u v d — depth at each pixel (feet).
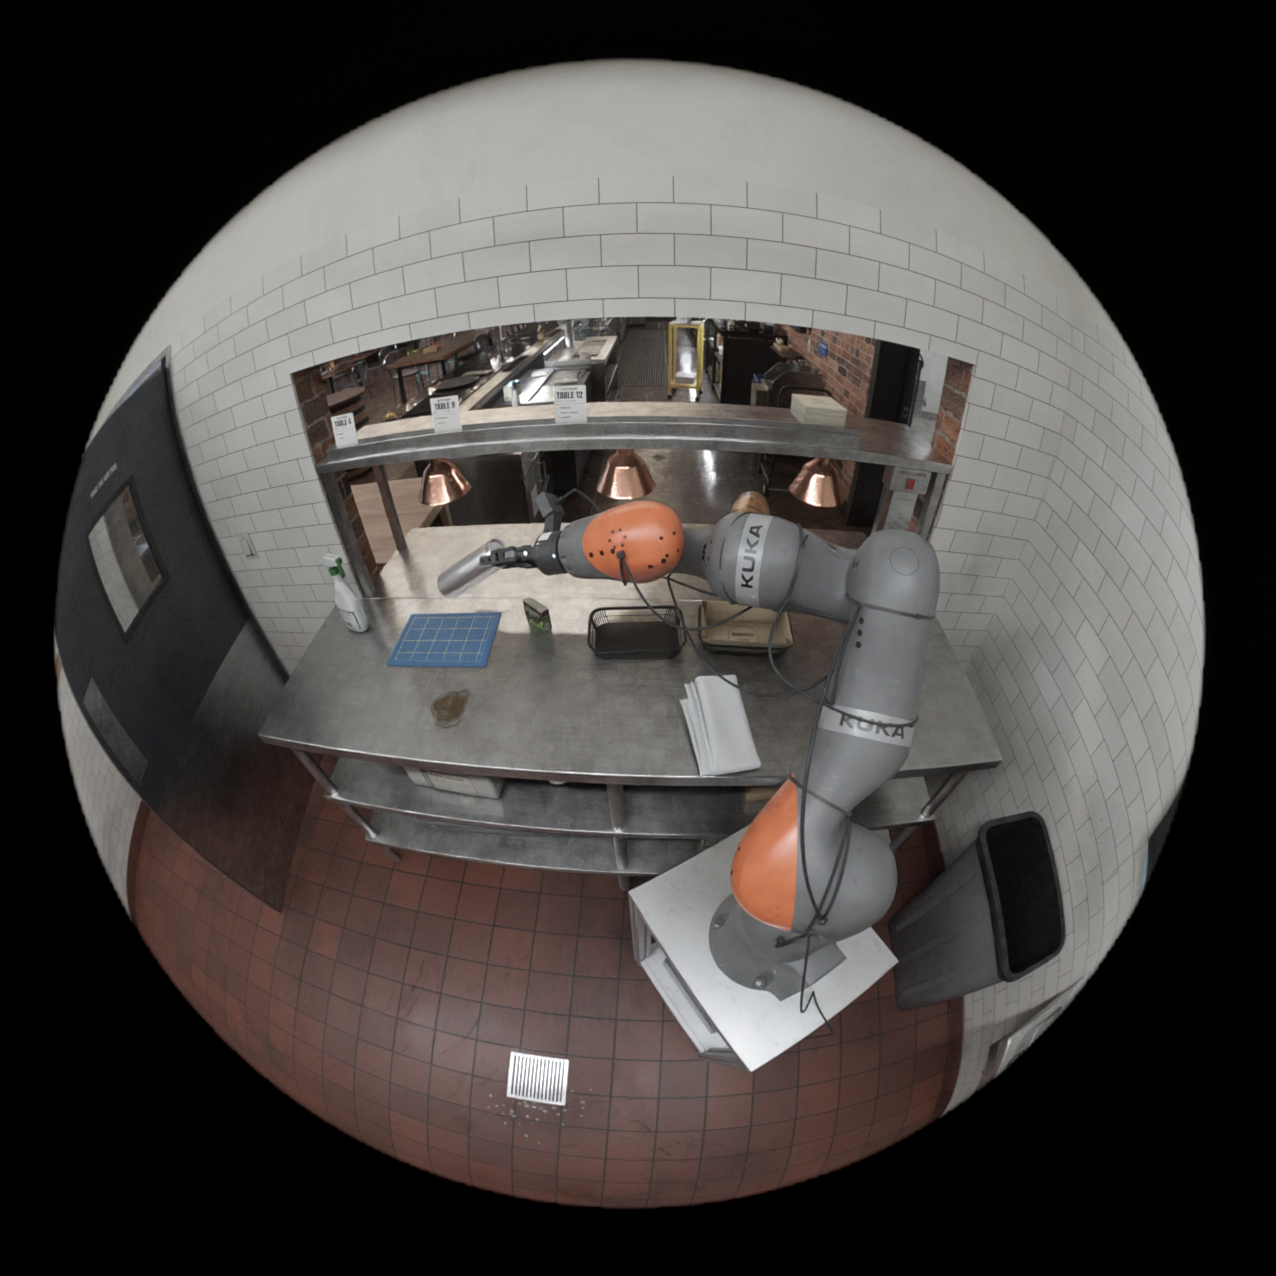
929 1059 3.294
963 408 3.274
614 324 27.485
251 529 4.400
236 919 4.648
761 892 1.841
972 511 3.865
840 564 2.205
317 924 4.947
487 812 4.468
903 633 1.754
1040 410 3.016
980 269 2.296
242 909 4.811
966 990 2.844
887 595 1.765
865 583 1.848
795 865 1.793
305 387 3.536
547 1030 4.275
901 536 1.805
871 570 1.822
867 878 1.713
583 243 2.697
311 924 4.927
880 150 1.719
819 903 1.713
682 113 1.834
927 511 3.950
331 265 2.609
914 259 2.441
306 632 5.465
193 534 4.097
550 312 3.071
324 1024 3.819
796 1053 3.881
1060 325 2.315
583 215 2.540
